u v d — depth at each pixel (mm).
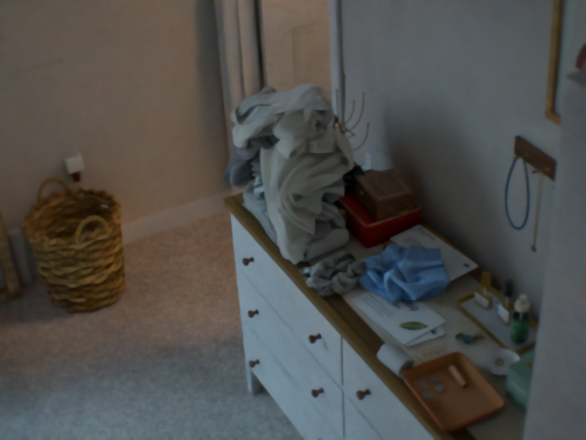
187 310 3808
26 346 3679
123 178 4046
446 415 2217
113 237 3735
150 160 4067
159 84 3919
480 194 2587
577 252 836
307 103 2590
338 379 2640
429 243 2694
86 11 3624
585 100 767
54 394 3459
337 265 2669
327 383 2723
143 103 3926
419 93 2708
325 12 3939
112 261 3759
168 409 3374
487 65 2383
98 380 3509
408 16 2635
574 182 812
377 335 2462
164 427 3305
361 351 2418
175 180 4172
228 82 3957
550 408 945
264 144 2679
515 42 2254
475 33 2385
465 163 2607
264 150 2710
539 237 2404
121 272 3843
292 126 2563
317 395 2755
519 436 2154
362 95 3007
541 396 954
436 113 2661
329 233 2728
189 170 4182
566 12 2047
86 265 3693
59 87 3718
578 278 845
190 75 3967
